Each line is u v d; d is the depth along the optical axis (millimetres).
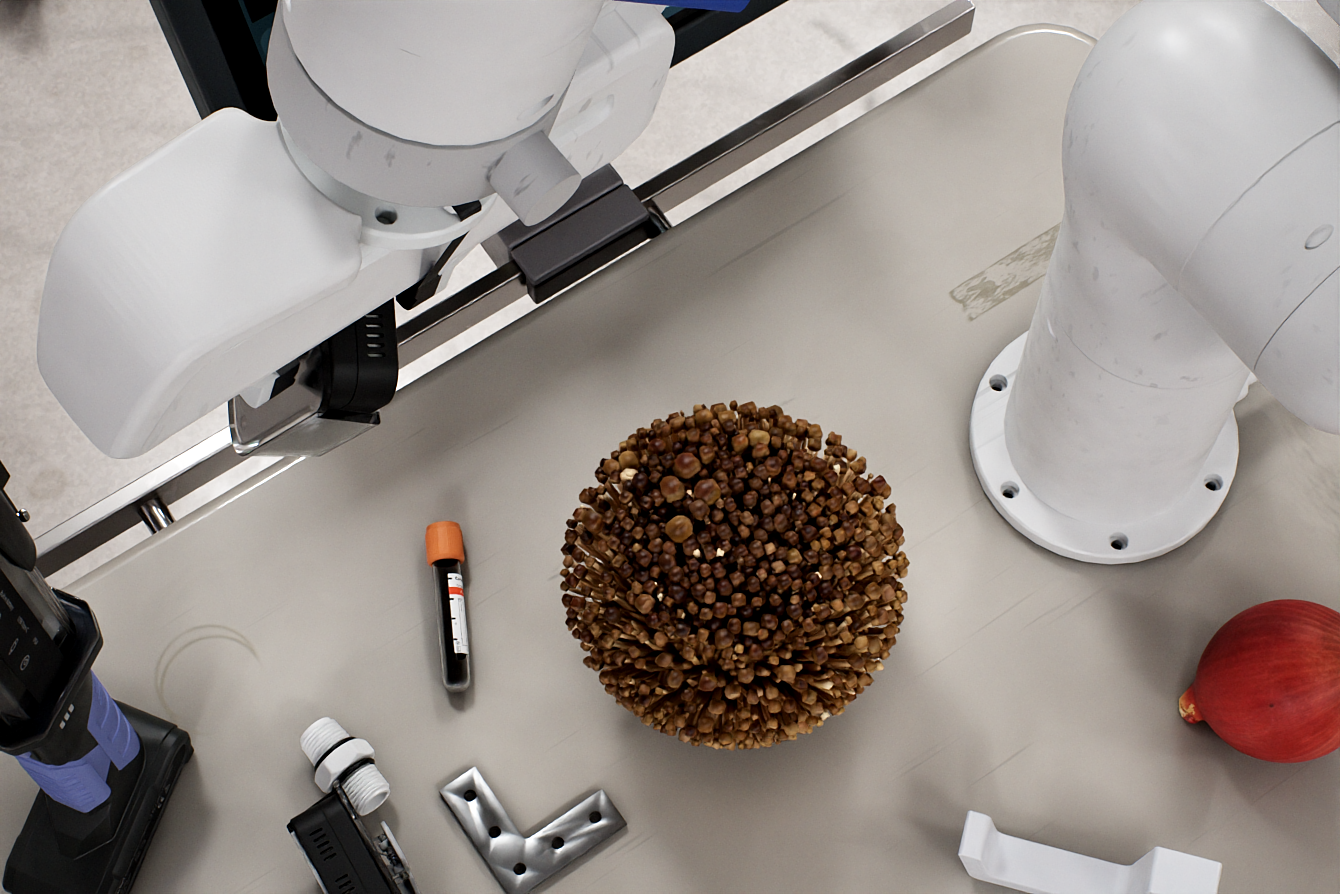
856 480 978
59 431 1998
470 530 1094
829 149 1176
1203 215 822
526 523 1095
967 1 1235
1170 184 828
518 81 548
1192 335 918
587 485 1103
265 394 698
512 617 1076
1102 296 913
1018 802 1039
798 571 951
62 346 610
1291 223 805
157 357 583
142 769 1006
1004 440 1098
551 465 1107
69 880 1001
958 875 1026
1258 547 1088
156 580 1085
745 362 1128
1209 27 830
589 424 1115
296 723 1056
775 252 1152
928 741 1051
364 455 1110
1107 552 1075
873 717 1056
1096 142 850
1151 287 903
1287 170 808
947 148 1176
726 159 1204
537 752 1050
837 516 977
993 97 1188
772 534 961
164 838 1036
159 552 1090
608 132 693
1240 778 1043
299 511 1098
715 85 2134
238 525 1096
